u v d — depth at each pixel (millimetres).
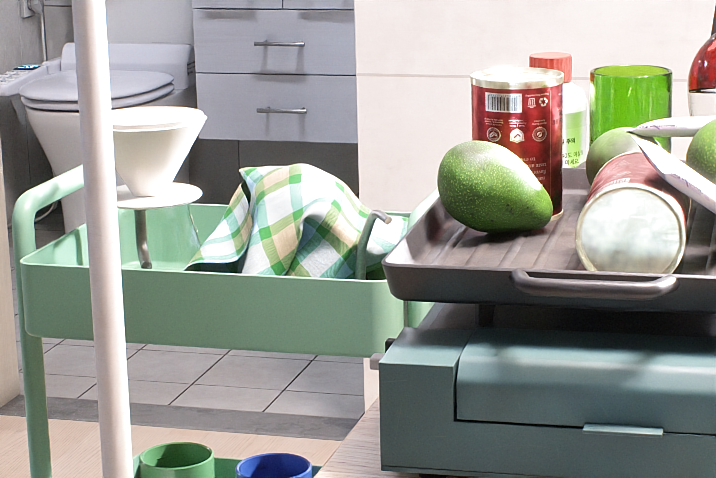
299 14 4486
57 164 4644
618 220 1155
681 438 1097
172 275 1614
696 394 1088
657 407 1095
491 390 1118
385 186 3073
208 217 1882
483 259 1247
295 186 1670
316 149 5064
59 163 4636
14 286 4386
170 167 1679
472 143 1291
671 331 1209
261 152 5112
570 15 2912
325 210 1629
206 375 3660
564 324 1231
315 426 3336
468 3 2954
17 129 5060
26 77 4779
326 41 4484
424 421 1135
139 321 1634
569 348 1141
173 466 1934
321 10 4468
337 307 1577
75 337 1658
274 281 1587
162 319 1627
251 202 1693
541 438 1119
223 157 5149
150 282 1621
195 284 1609
